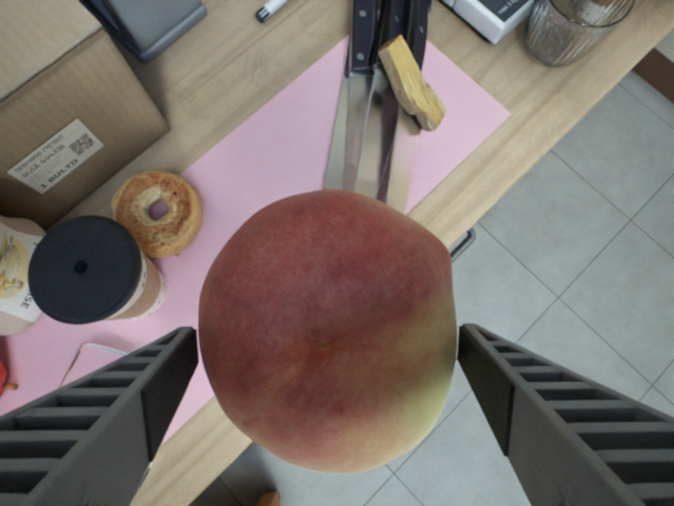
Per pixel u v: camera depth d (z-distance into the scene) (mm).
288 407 114
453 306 137
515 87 519
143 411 101
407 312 118
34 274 351
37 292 348
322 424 114
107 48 366
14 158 379
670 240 1378
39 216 451
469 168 496
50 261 353
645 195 1410
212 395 439
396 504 1206
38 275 350
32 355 446
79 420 89
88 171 454
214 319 122
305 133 502
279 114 507
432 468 1227
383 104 465
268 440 122
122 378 106
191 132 501
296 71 520
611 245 1373
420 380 119
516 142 504
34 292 348
